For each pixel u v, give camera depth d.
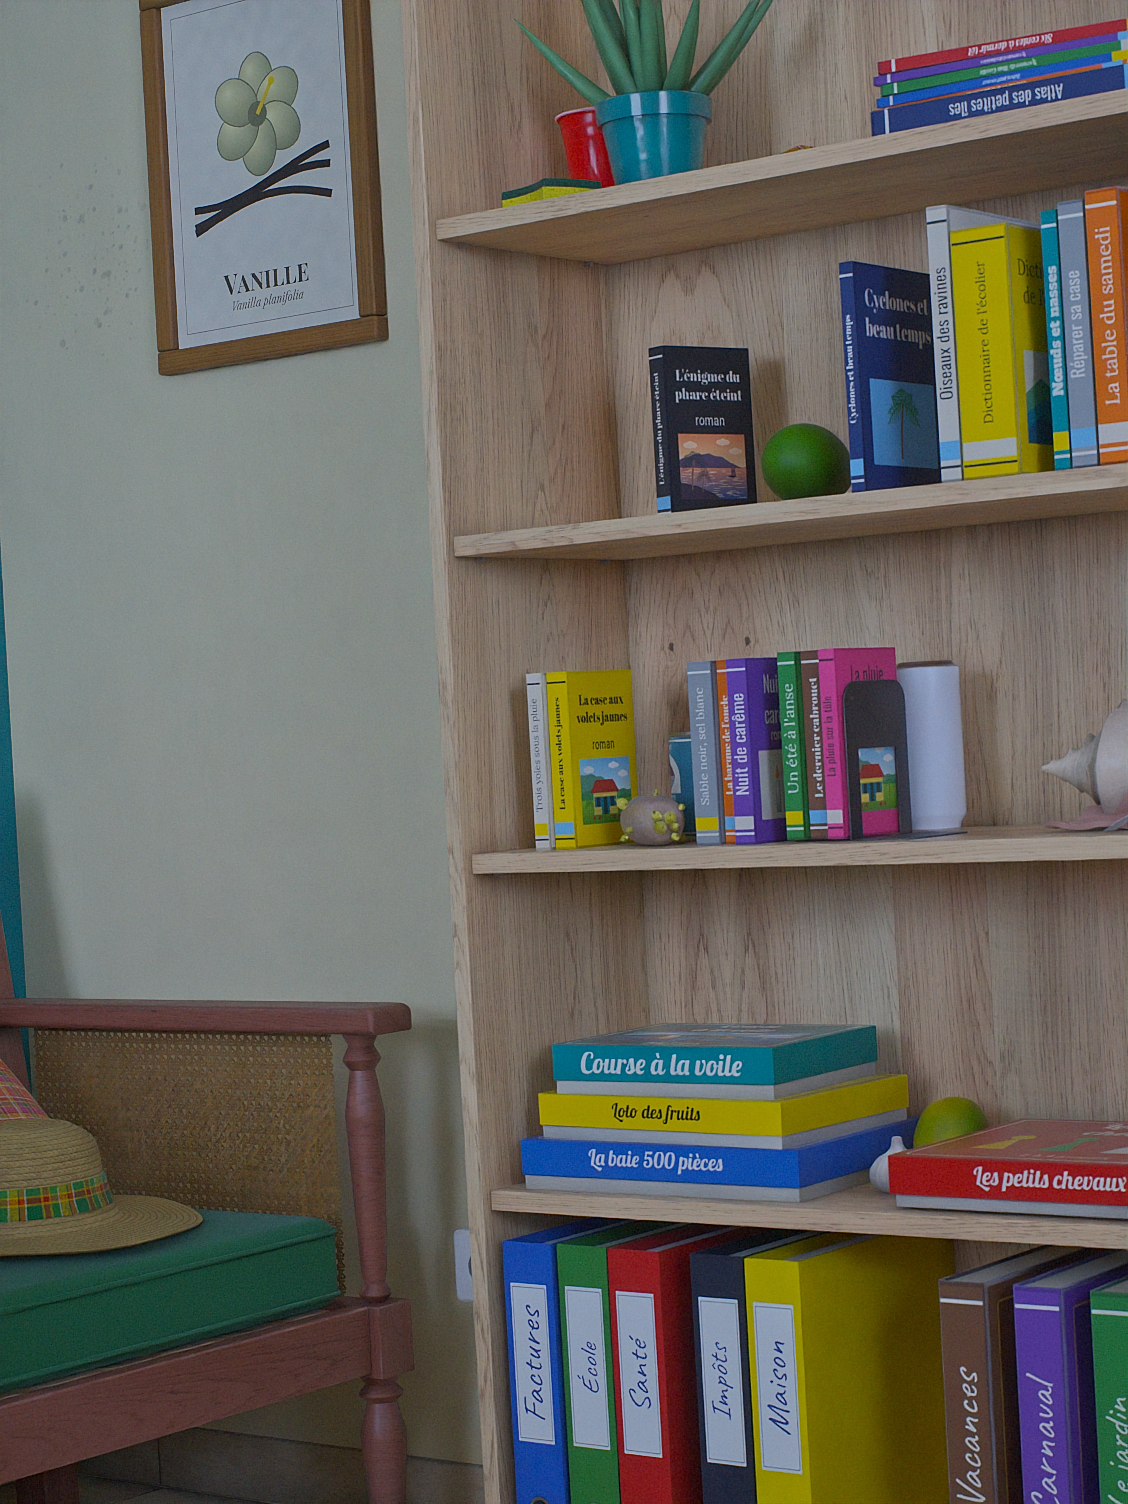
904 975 3.107
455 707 3.066
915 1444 3.000
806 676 2.881
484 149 3.140
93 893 3.854
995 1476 2.743
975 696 3.044
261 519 3.653
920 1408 3.010
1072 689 2.978
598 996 3.234
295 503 3.619
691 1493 2.975
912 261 3.069
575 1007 3.201
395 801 3.541
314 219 3.570
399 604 3.526
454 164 3.100
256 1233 3.268
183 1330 3.153
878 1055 3.130
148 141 3.715
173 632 3.750
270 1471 3.696
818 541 3.150
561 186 3.026
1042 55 2.688
